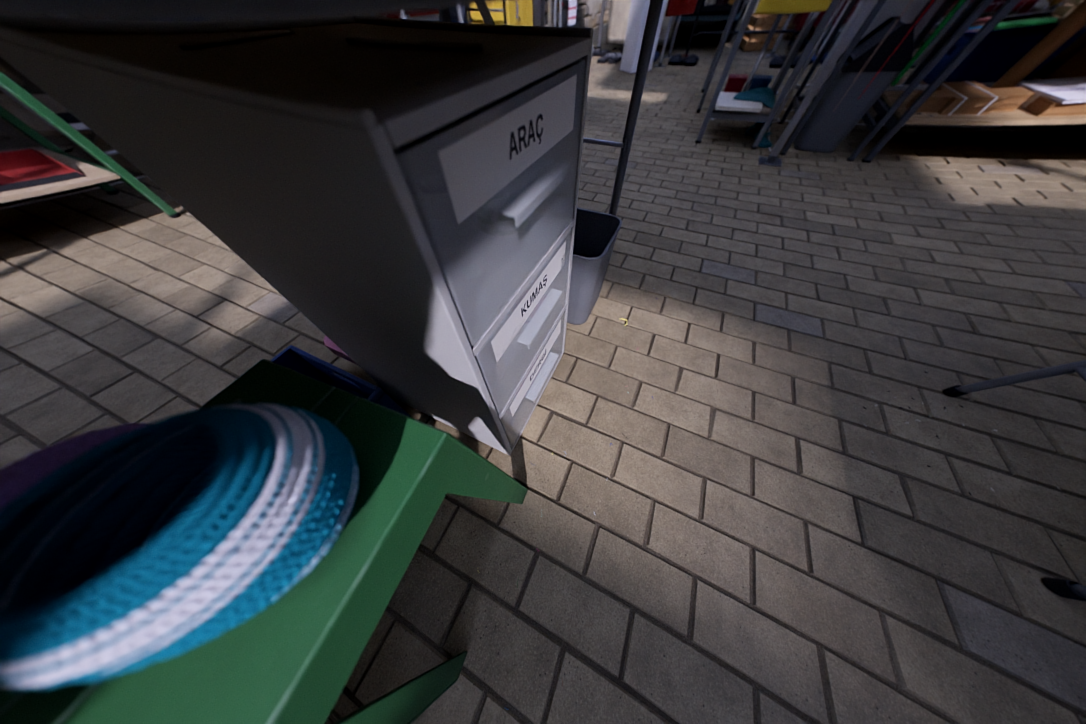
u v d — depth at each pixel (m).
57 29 0.247
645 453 0.668
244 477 0.129
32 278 1.070
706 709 0.442
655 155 1.776
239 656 0.166
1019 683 0.475
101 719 0.157
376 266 0.235
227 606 0.126
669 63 3.410
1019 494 0.622
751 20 3.745
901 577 0.536
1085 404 0.743
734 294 0.997
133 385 0.797
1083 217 1.224
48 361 0.849
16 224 1.277
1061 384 0.775
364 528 0.201
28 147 1.371
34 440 0.716
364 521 0.203
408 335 0.329
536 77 0.245
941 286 1.005
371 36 0.325
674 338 0.880
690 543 0.563
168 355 0.859
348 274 0.271
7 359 0.854
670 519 0.587
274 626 0.172
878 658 0.477
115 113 0.229
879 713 0.446
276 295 1.018
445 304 0.237
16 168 1.178
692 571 0.539
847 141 1.837
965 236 1.177
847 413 0.726
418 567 0.543
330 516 0.158
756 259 1.119
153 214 1.357
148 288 1.041
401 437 0.240
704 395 0.759
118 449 0.144
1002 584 0.536
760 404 0.743
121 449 0.145
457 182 0.202
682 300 0.985
